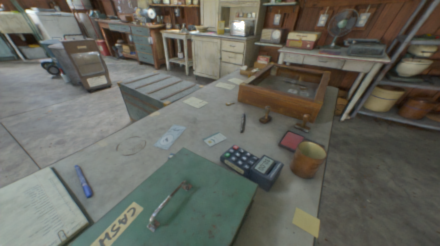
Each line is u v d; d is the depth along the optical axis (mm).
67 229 376
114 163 550
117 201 443
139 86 1651
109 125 1973
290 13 2429
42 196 440
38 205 421
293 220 408
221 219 322
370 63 1715
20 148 1643
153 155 582
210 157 579
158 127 719
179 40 3656
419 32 1918
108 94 2674
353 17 1902
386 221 1131
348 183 1357
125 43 4486
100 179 498
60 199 433
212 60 2799
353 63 1782
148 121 756
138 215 326
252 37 2417
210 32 2737
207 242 290
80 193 461
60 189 456
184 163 438
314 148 514
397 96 1923
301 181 502
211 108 863
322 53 1878
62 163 549
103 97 2582
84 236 298
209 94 1003
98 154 583
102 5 4829
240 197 360
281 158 579
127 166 540
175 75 3474
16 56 4203
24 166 1465
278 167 469
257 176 463
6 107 2268
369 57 1717
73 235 373
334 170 1463
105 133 1847
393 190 1321
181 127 720
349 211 1171
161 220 319
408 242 1043
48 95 2594
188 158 452
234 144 593
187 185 370
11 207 420
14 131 1857
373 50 1755
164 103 1374
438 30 1855
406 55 1884
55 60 3009
